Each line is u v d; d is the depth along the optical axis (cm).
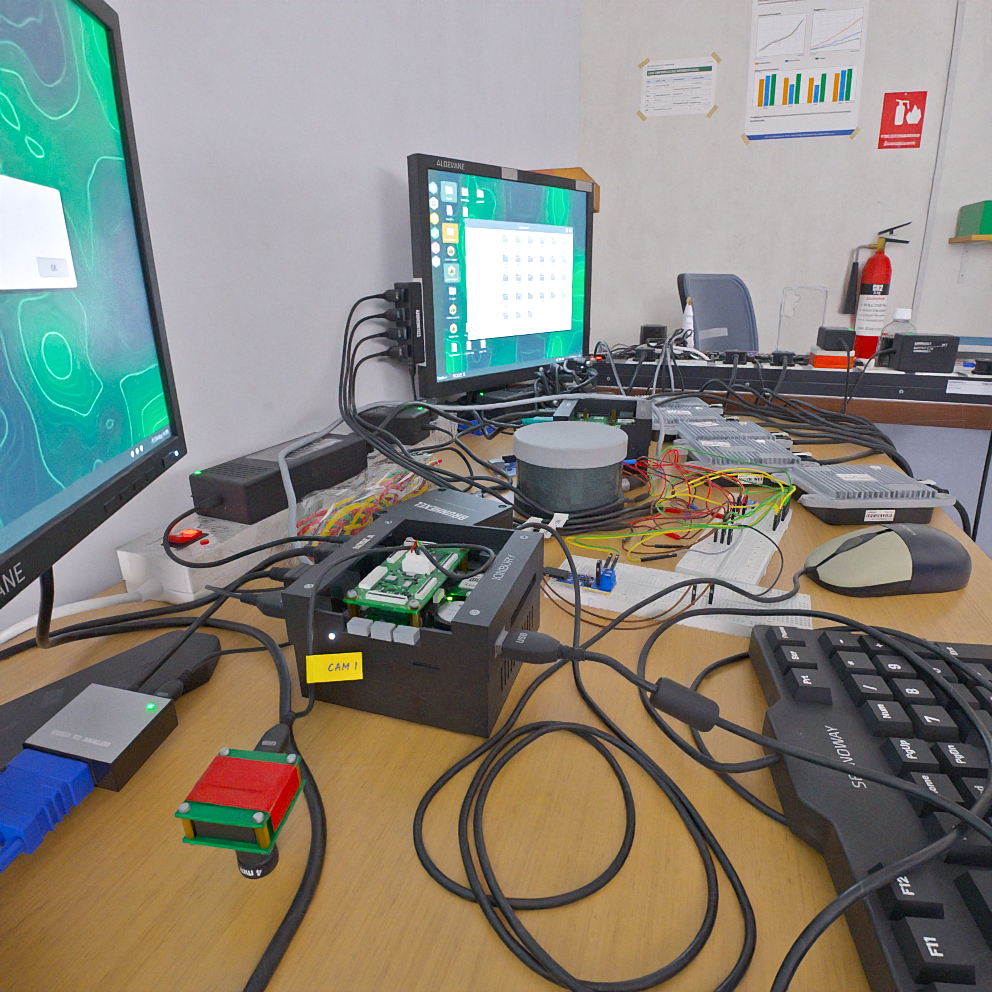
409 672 27.9
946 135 212.3
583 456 49.9
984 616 36.8
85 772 23.4
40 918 19.6
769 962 18.1
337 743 28.0
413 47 80.6
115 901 20.3
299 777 22.0
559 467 50.4
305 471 48.8
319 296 66.7
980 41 200.5
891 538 40.3
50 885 20.8
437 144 90.9
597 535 49.4
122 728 25.3
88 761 23.6
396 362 85.4
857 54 214.2
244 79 52.3
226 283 53.2
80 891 20.6
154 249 45.6
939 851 18.1
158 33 43.4
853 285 232.5
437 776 26.0
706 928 19.0
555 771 26.2
